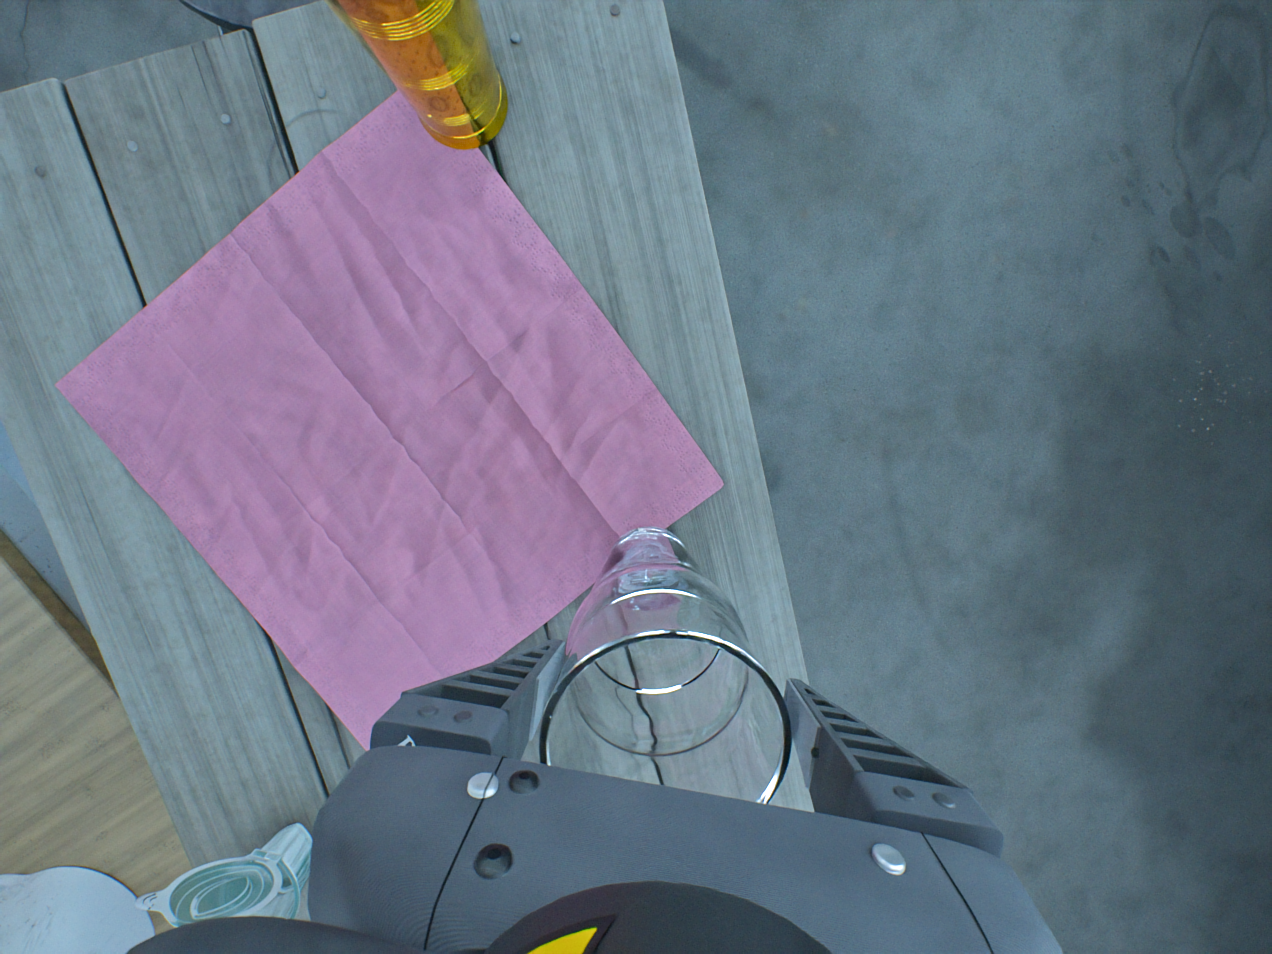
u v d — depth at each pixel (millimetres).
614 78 295
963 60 885
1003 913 86
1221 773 1082
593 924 62
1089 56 883
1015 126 900
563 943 61
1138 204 918
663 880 82
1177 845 1108
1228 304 942
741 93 895
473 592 339
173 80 296
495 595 339
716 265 310
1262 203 917
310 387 320
